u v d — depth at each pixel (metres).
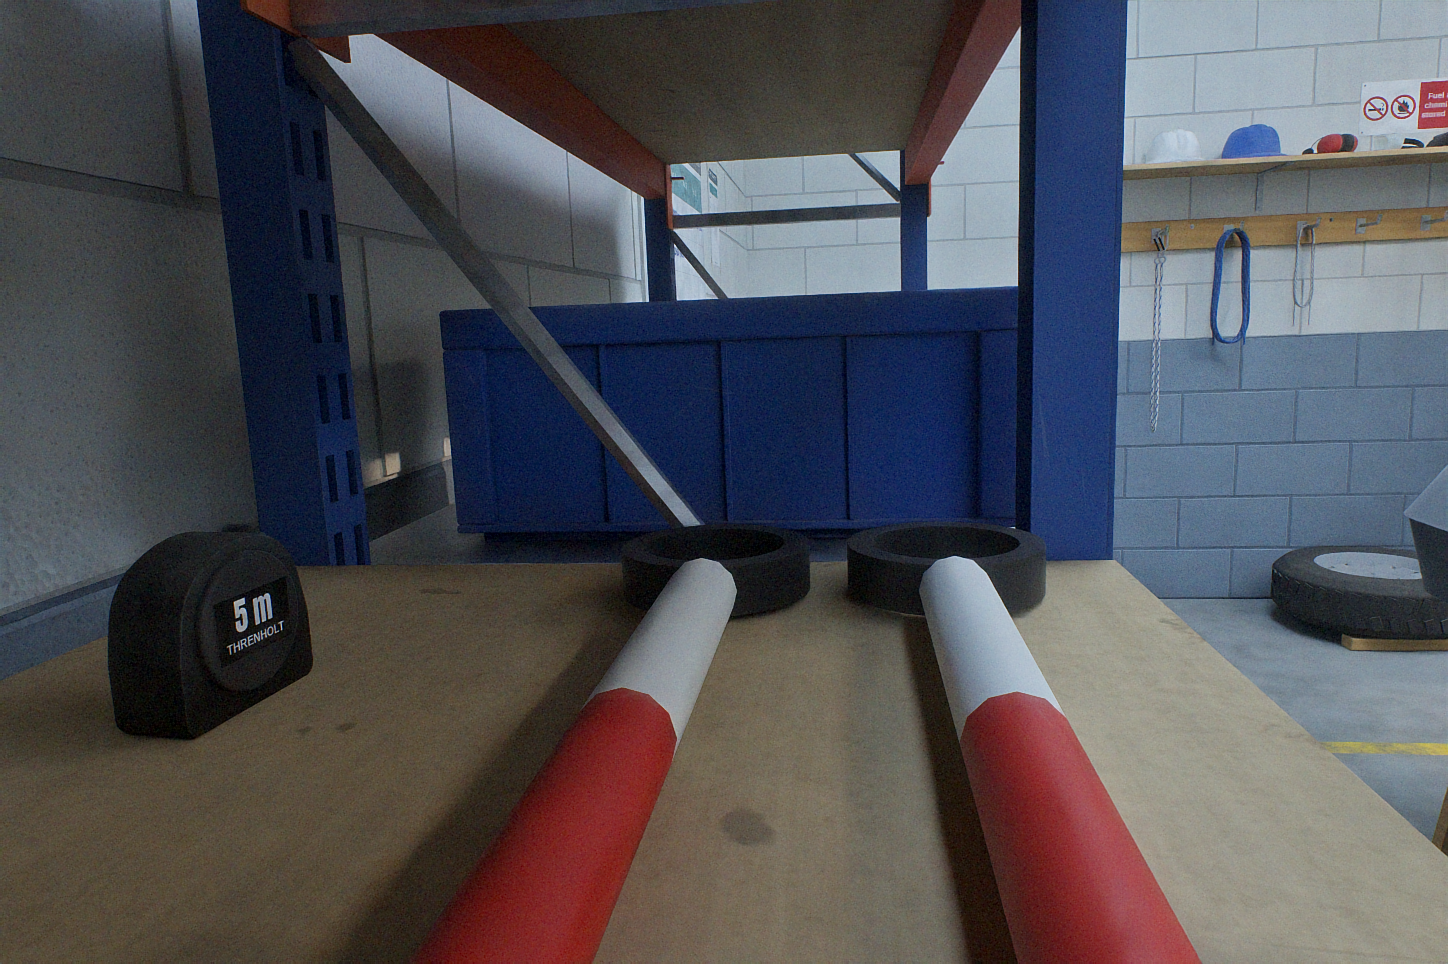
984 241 4.033
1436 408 3.921
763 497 0.669
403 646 0.433
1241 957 0.205
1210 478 4.077
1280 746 0.302
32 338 0.503
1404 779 2.530
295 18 0.559
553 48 1.004
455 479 0.688
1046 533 0.541
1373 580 3.453
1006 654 0.304
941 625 0.356
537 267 1.337
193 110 0.629
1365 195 3.825
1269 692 3.132
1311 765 0.289
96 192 0.551
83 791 0.303
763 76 1.151
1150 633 0.412
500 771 0.306
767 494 0.668
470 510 0.690
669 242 1.775
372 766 0.313
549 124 1.091
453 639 0.440
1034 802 0.213
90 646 0.451
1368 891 0.226
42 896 0.246
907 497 0.656
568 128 1.132
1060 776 0.222
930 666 0.383
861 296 0.631
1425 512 2.086
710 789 0.288
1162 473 4.098
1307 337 3.938
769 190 4.107
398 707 0.362
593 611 0.476
